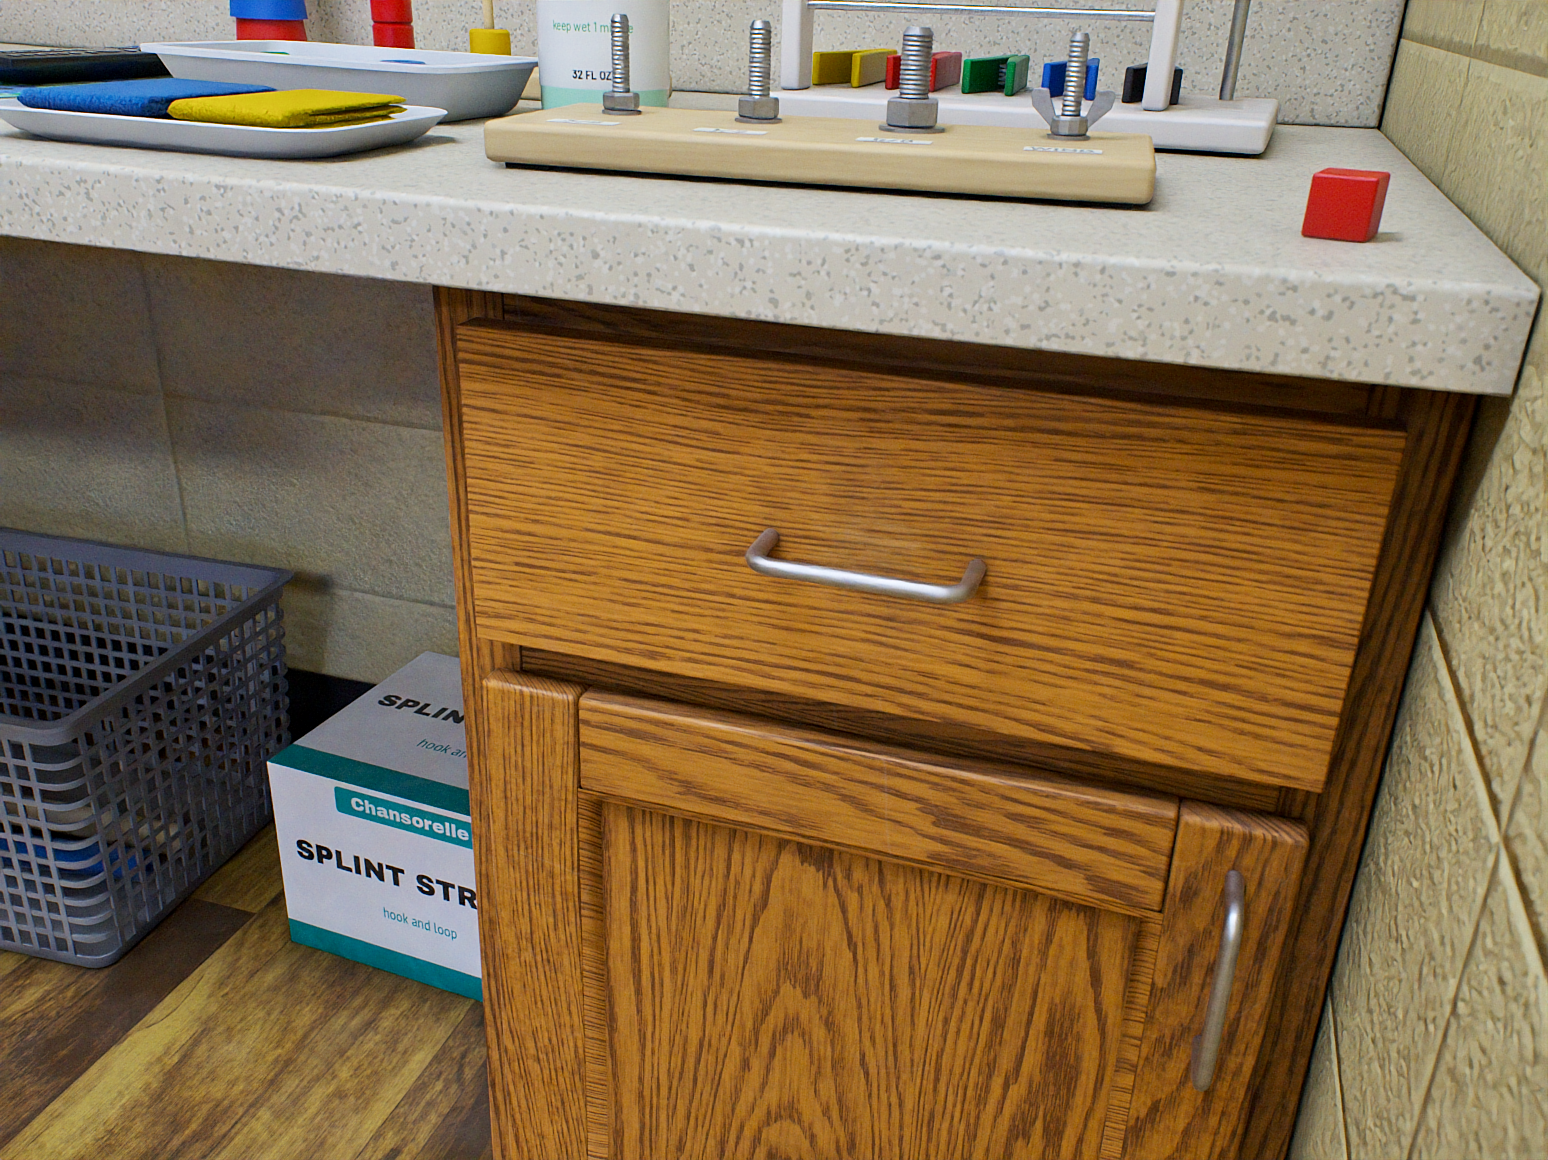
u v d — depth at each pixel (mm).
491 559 667
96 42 1301
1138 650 580
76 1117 1081
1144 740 596
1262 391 544
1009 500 572
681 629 648
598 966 759
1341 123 1004
